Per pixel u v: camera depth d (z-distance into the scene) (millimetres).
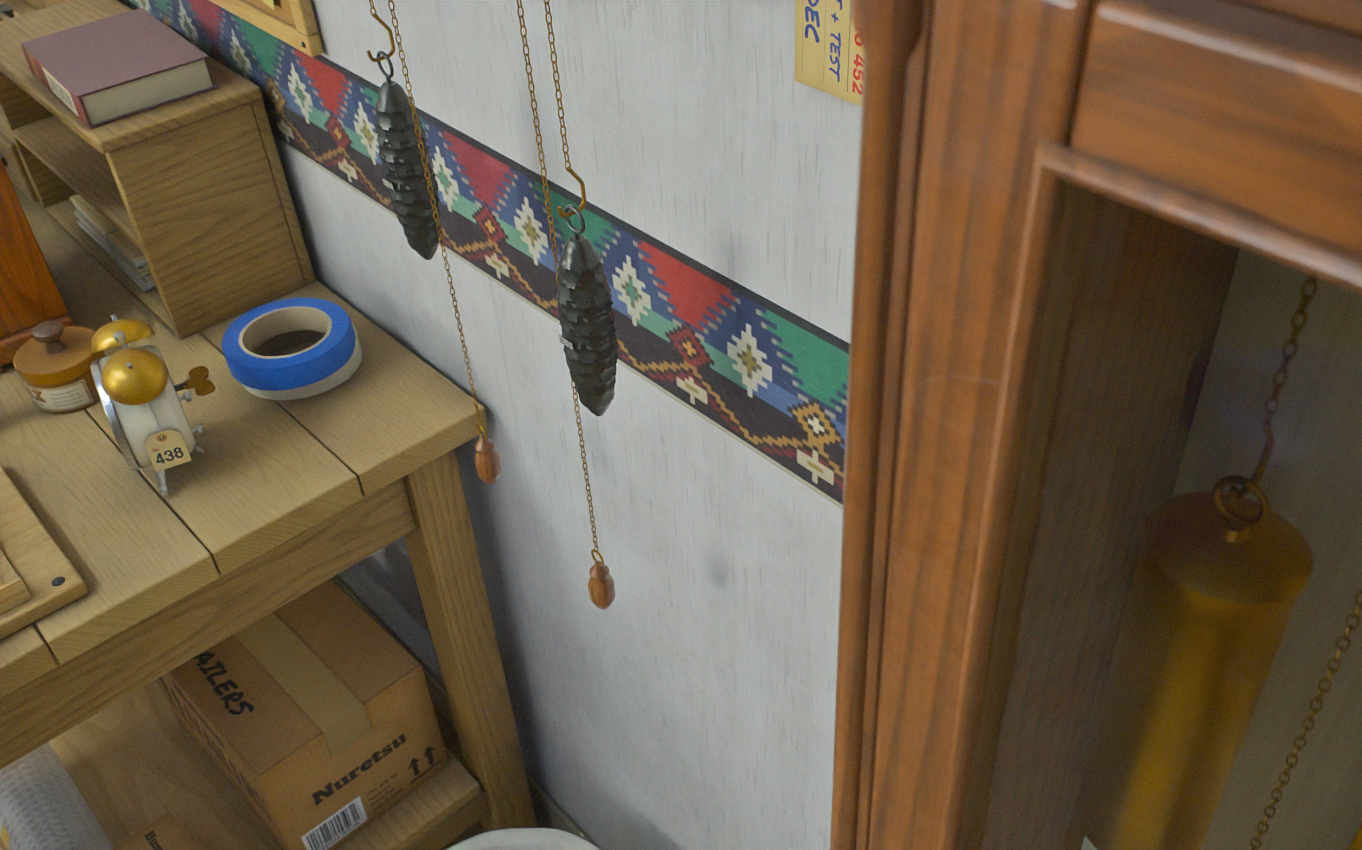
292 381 1100
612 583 890
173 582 972
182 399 1067
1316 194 205
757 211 694
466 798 1453
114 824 1443
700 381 826
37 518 1005
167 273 1177
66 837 1432
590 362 723
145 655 1045
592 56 746
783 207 675
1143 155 227
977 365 284
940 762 376
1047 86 235
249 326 1143
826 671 880
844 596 400
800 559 835
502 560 1293
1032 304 260
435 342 1151
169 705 1574
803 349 721
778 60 625
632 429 933
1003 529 303
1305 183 206
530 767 1571
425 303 1125
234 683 1351
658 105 719
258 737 1295
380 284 1187
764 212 690
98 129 1097
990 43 240
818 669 887
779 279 708
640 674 1149
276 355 1190
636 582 1059
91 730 1550
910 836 412
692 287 780
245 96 1145
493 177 913
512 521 1218
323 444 1085
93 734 1545
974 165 257
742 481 845
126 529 1011
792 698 939
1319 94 197
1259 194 213
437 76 906
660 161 743
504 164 891
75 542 1002
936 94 256
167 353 1202
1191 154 219
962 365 287
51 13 1330
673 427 883
